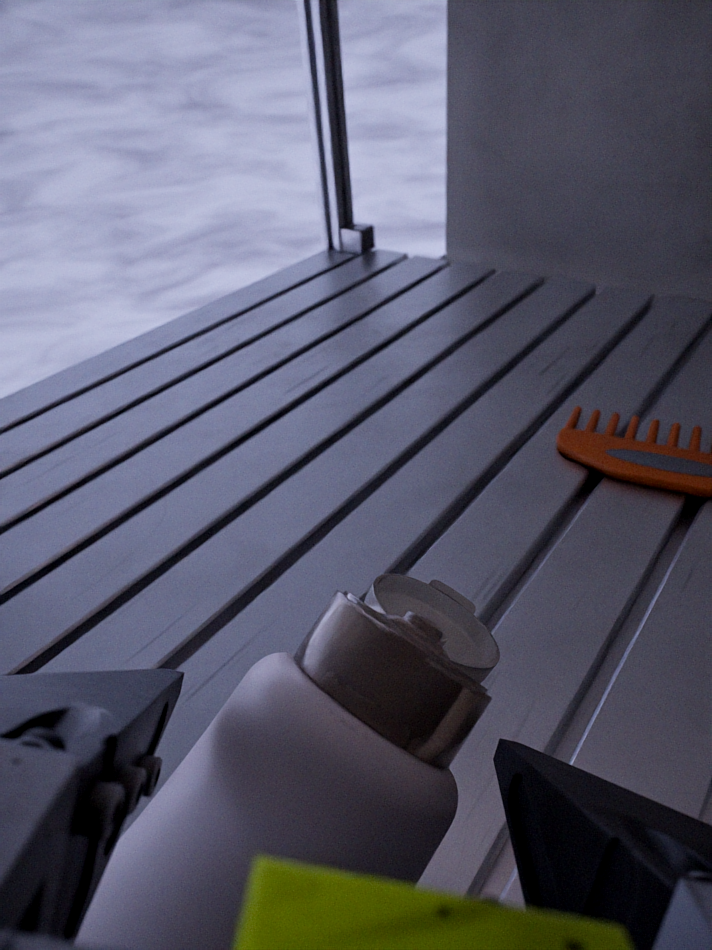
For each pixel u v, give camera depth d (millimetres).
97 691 104
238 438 465
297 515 390
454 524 374
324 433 461
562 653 298
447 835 238
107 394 529
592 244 793
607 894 89
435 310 630
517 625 313
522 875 113
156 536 383
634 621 325
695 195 701
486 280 696
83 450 463
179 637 320
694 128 672
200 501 407
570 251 813
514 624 313
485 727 271
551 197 794
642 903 80
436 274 718
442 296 649
